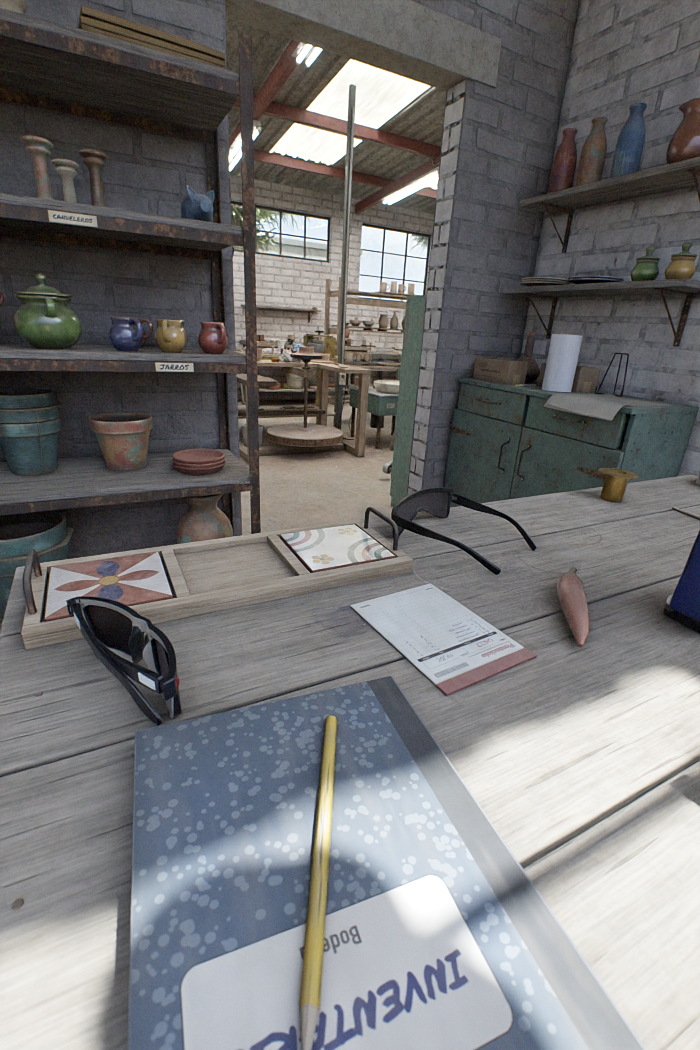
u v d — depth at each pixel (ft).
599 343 7.269
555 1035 0.560
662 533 2.304
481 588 1.697
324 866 0.710
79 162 5.001
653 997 0.646
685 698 1.218
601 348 7.250
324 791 0.826
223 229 4.562
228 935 0.638
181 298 5.892
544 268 7.938
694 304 6.048
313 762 0.905
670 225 6.163
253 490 5.635
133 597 1.409
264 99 13.399
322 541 1.856
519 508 2.524
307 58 11.267
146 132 5.172
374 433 18.374
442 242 7.386
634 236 6.585
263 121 16.095
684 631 1.510
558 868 0.805
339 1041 0.546
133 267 5.557
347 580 1.655
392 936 0.648
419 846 0.767
